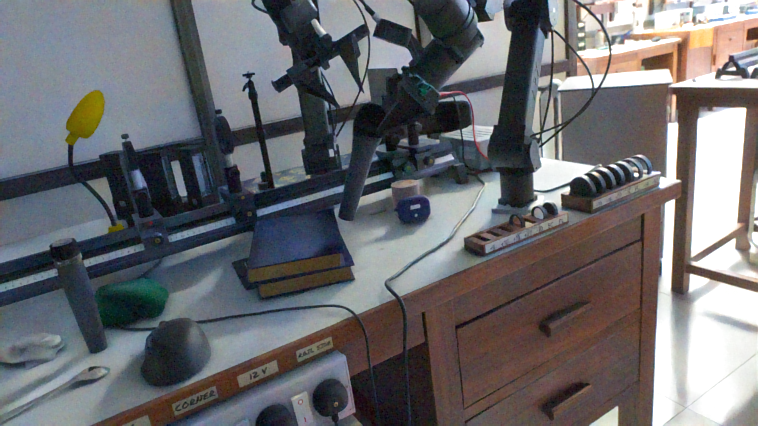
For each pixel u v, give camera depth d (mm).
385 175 1151
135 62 1865
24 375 686
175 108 1964
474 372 896
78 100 1800
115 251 906
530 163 959
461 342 866
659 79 2295
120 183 1107
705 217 3039
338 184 1107
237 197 977
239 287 854
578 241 924
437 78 776
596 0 5034
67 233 1268
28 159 1760
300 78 811
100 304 794
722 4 5656
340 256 838
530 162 957
